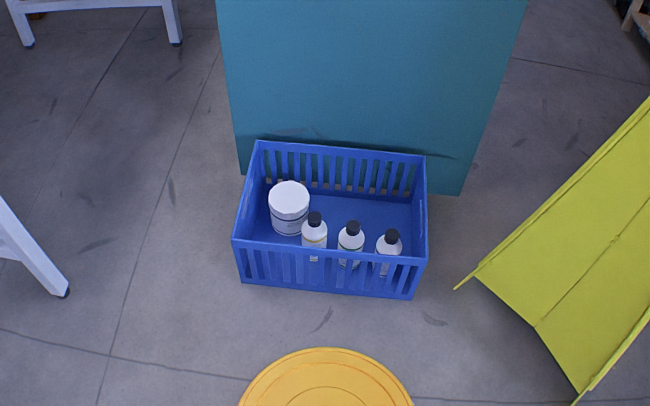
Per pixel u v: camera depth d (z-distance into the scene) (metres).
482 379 0.989
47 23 1.806
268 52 0.967
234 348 1.026
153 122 1.427
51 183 1.283
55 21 1.812
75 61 1.627
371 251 1.172
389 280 1.031
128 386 0.961
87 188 1.274
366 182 1.207
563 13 1.920
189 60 1.610
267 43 0.949
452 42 0.895
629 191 0.609
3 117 1.454
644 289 0.640
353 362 0.718
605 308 0.737
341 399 0.688
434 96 1.013
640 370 0.982
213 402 0.953
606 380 0.974
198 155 1.349
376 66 0.968
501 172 1.337
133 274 1.123
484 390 0.974
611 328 0.734
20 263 1.125
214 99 1.488
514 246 0.879
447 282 1.130
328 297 1.104
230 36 0.941
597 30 1.862
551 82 1.601
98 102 1.486
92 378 0.965
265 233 1.196
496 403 0.956
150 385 0.966
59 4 1.511
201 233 1.197
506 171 1.340
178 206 1.244
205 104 1.475
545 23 1.849
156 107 1.467
